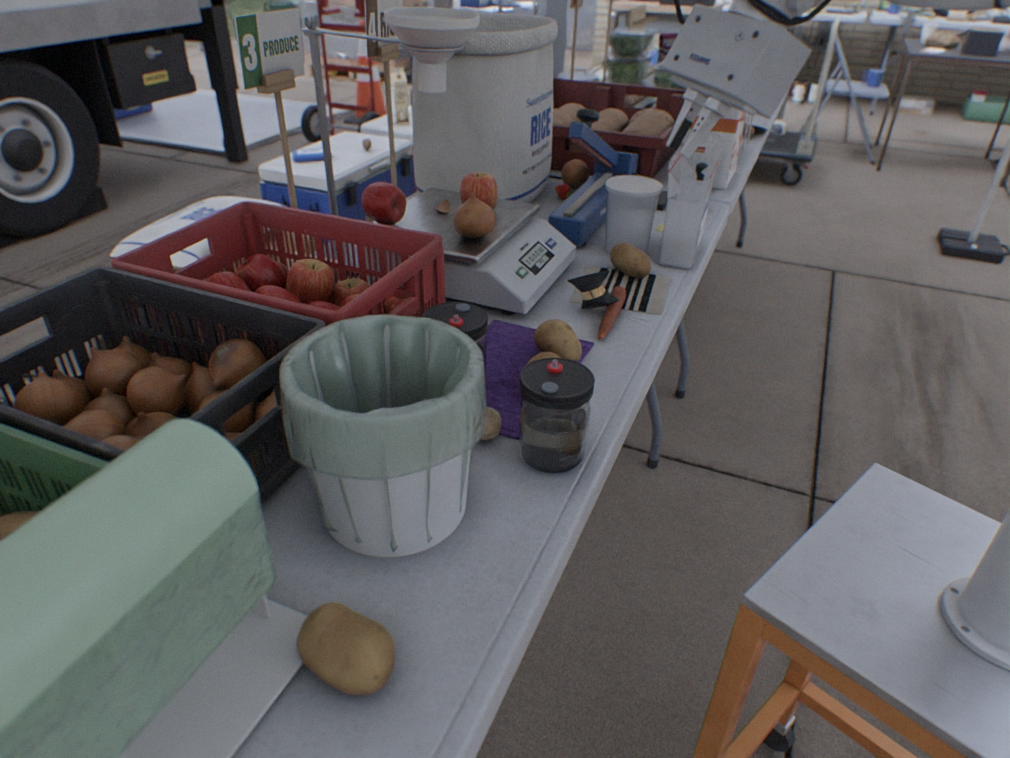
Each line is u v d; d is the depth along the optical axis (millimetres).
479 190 1338
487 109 1504
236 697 625
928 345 2677
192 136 4873
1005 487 2001
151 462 517
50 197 3427
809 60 6635
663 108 2360
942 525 901
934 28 4512
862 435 2197
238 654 662
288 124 5190
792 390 2403
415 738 605
